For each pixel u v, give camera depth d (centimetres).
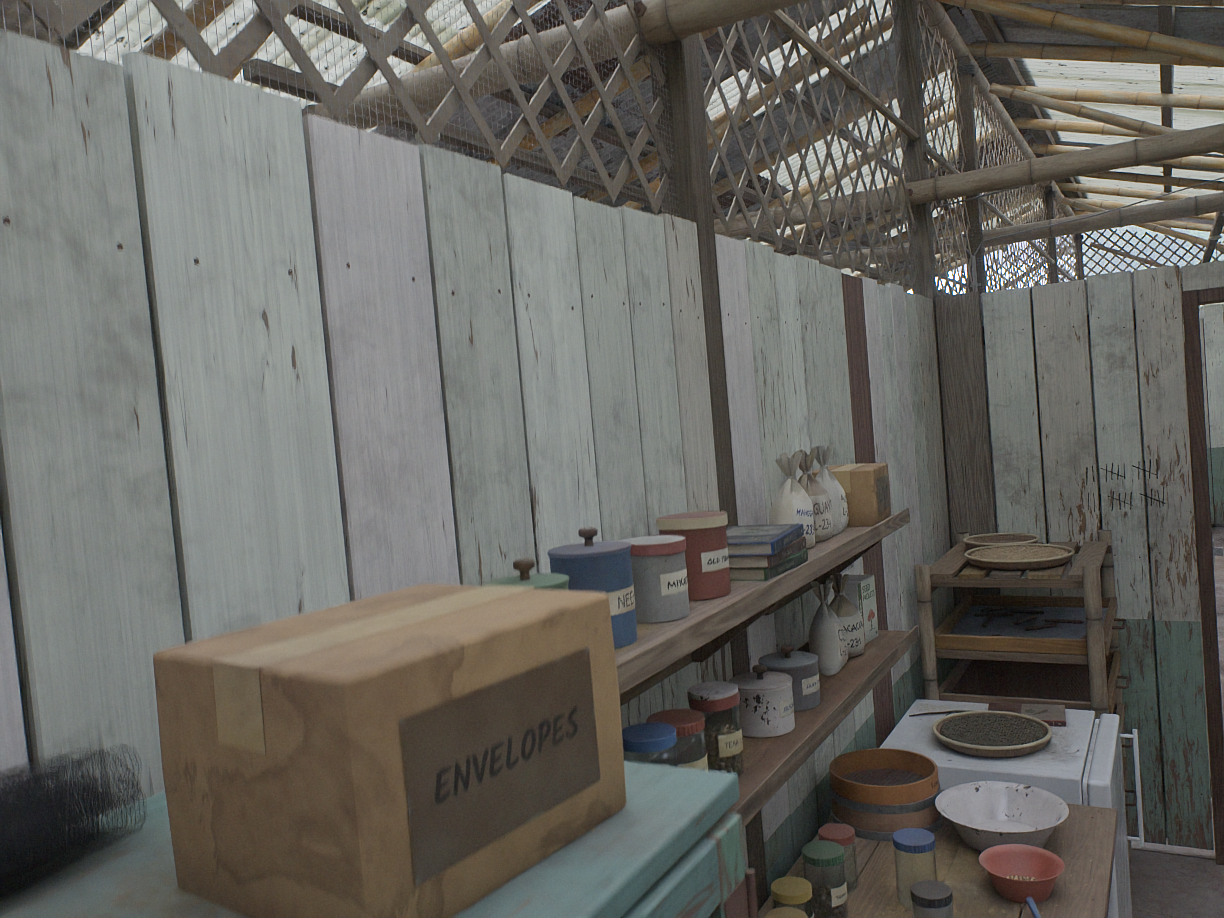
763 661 190.8
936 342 394.3
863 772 245.5
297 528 103.4
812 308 257.9
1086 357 367.5
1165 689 363.6
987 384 391.0
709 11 182.1
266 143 102.5
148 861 69.9
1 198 78.7
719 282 205.5
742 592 157.5
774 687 173.0
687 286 191.0
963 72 499.9
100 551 84.4
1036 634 332.6
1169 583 360.2
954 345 390.3
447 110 137.4
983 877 201.8
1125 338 360.7
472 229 132.3
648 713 168.3
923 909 172.0
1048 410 375.4
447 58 136.9
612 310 164.7
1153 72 556.5
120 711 85.2
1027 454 380.3
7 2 282.0
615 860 63.7
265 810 57.5
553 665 65.8
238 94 99.7
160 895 64.3
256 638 65.5
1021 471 381.9
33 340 80.3
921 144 389.8
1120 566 367.6
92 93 85.9
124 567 86.2
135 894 64.8
